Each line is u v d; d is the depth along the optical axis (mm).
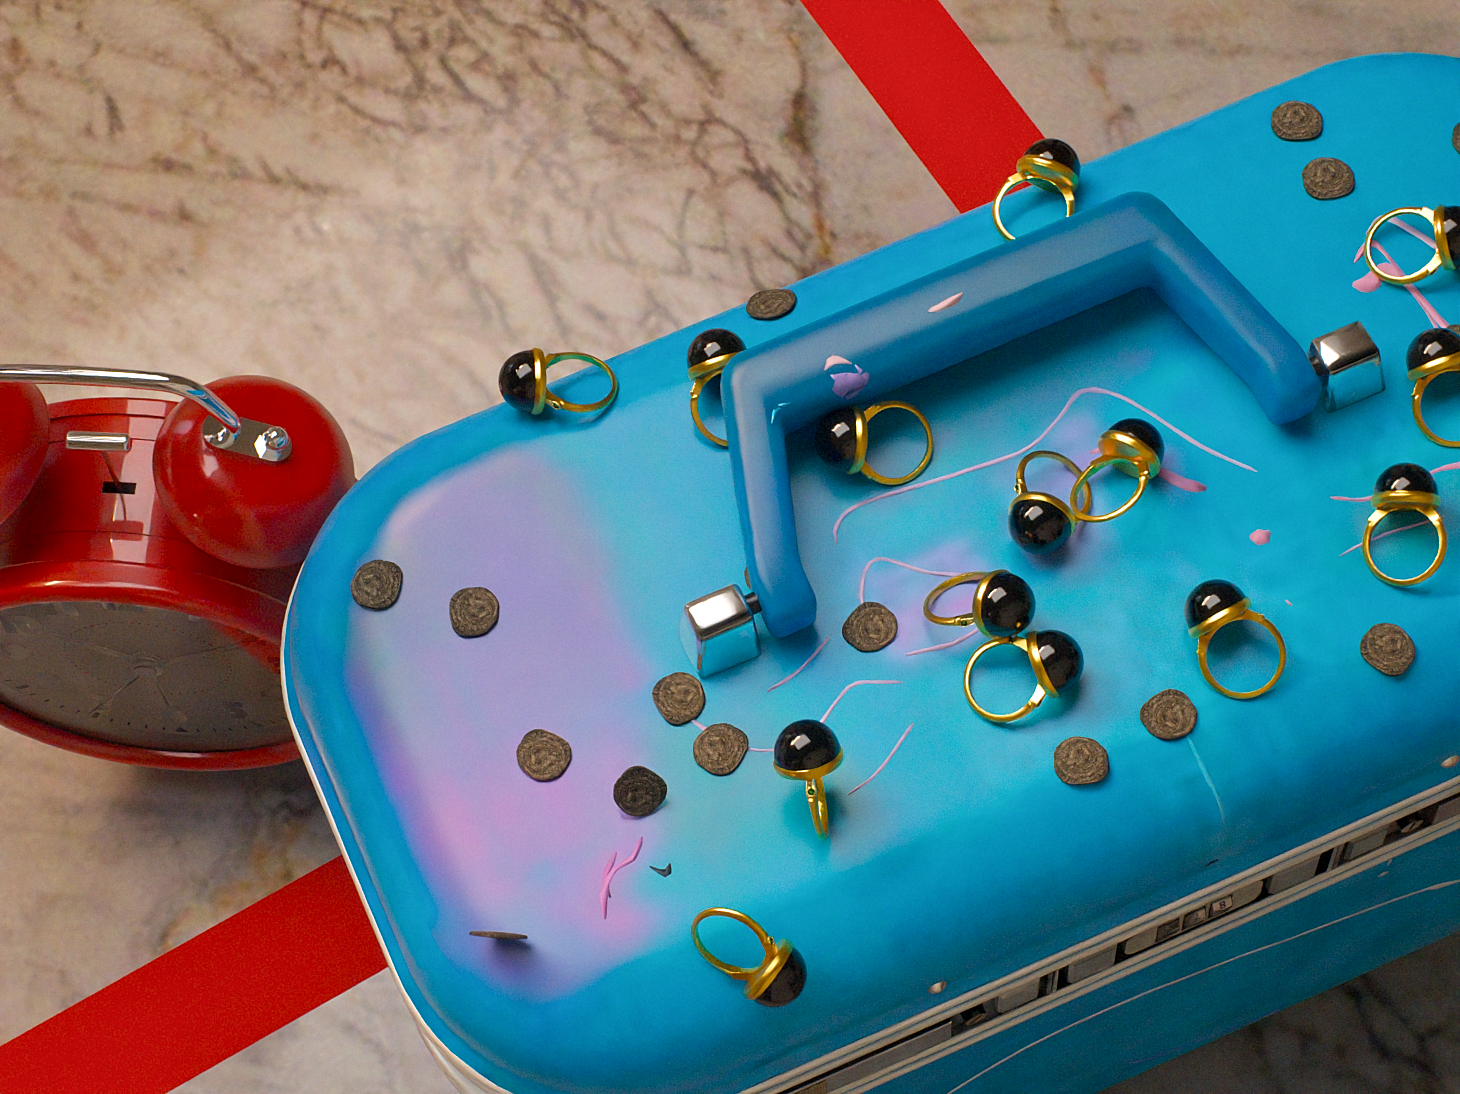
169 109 1108
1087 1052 893
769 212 1081
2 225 1094
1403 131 833
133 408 916
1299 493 795
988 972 785
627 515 802
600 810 773
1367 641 779
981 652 779
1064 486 799
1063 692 772
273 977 987
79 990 989
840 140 1091
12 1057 981
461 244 1082
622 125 1097
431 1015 787
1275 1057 963
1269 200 827
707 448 808
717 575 794
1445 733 786
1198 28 1101
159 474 879
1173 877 786
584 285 1074
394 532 803
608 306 1071
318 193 1092
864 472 797
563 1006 759
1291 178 829
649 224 1082
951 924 767
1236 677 778
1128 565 790
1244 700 776
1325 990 951
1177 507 795
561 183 1089
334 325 1073
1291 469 798
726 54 1106
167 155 1101
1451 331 796
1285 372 786
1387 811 798
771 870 765
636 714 782
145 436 914
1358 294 816
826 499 801
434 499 806
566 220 1084
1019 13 1107
